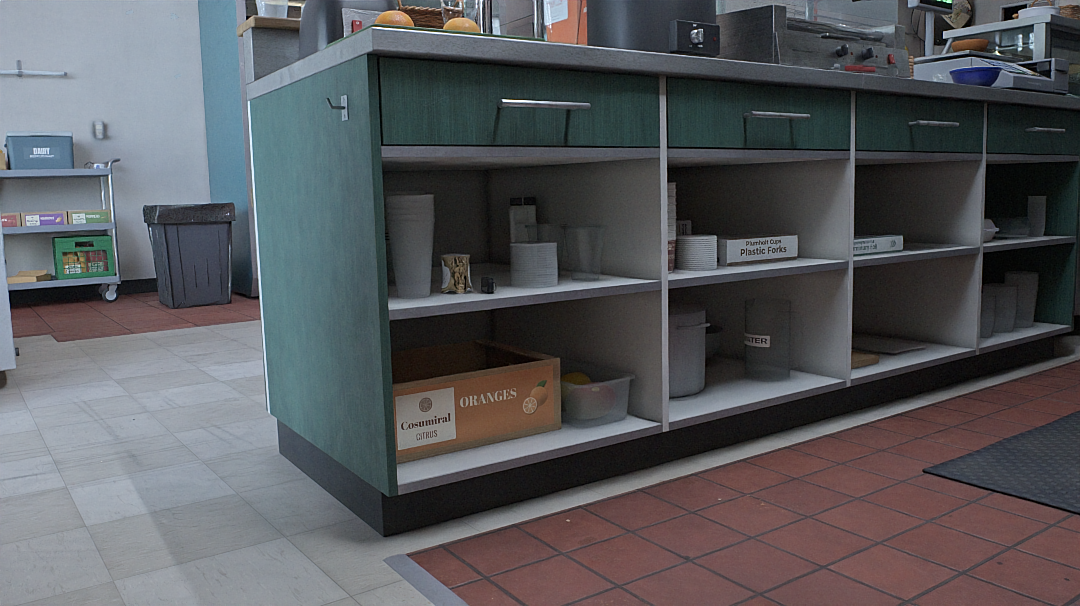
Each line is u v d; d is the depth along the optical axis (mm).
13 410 2621
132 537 1600
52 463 2070
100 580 1416
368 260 1489
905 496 1710
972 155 2491
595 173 1992
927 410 2353
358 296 1544
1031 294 3071
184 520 1683
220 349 3631
